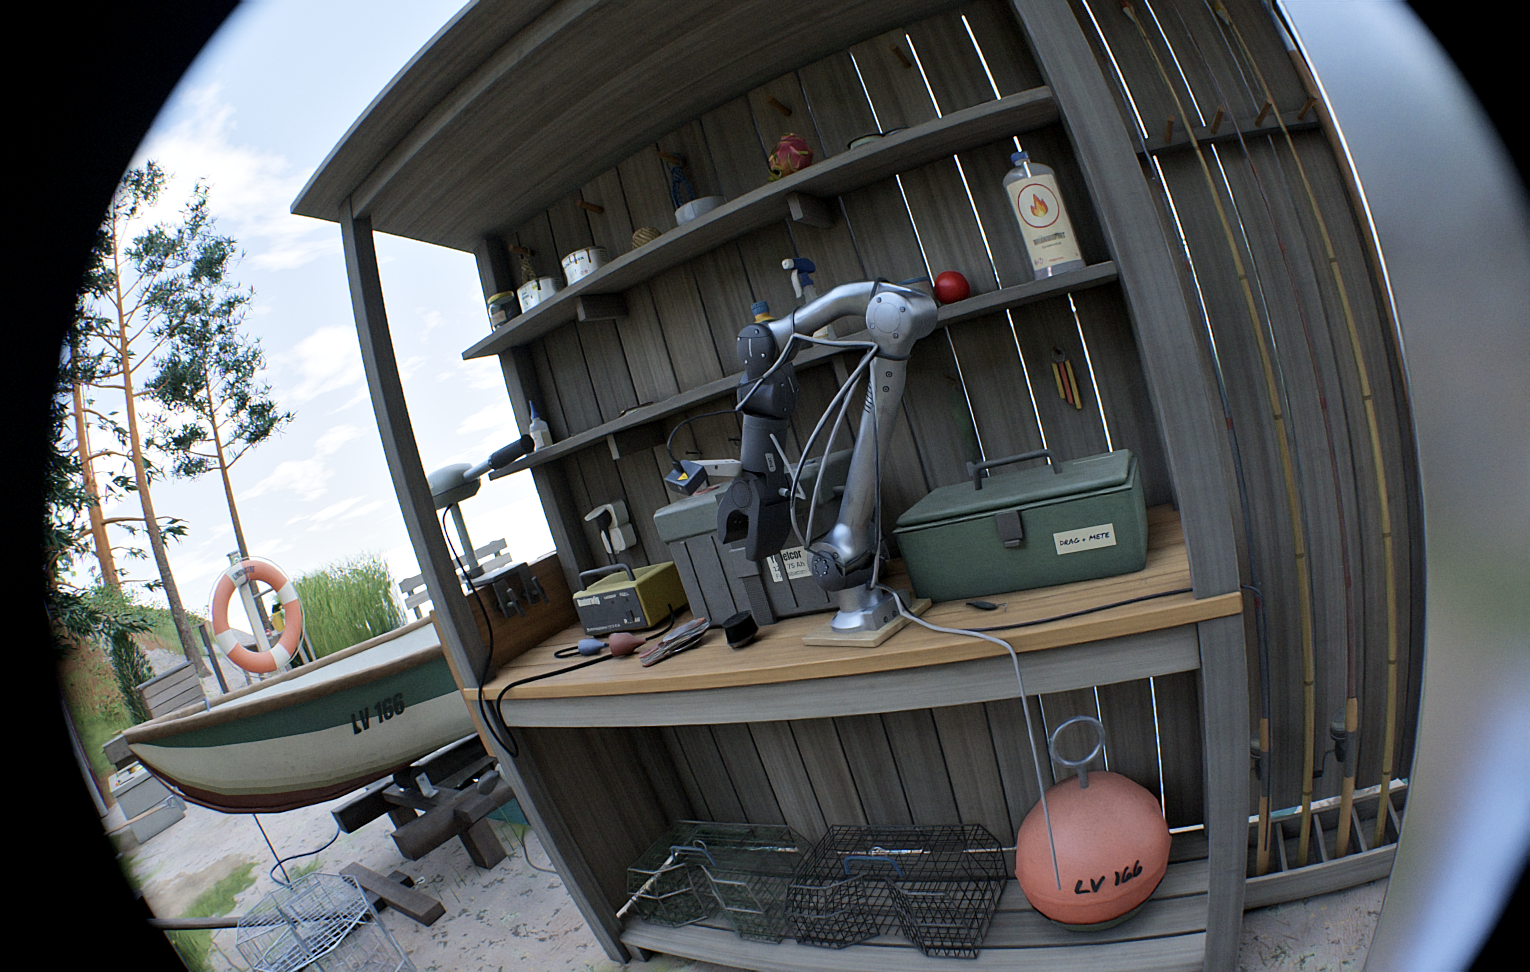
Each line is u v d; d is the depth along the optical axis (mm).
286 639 3612
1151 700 1283
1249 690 1192
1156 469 1171
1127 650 822
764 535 1055
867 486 962
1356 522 1027
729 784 1780
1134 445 1176
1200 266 1038
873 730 1555
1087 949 1075
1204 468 716
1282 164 912
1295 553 986
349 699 1696
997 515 969
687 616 1451
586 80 1103
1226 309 1040
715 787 1805
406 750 1961
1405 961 143
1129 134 1015
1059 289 990
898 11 1068
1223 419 1096
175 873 2157
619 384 1568
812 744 1633
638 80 1149
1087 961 1045
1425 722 138
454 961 1551
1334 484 936
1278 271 978
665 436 1556
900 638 968
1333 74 106
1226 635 751
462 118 1017
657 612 1426
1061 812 1107
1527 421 96
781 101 1237
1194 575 751
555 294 1356
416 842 1846
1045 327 1183
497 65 931
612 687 1161
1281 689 1163
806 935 1373
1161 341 698
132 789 2639
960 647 889
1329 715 1127
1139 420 1161
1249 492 1108
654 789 1814
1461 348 108
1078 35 622
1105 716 1331
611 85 1142
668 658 1195
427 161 1177
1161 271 676
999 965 1119
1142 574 897
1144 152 975
